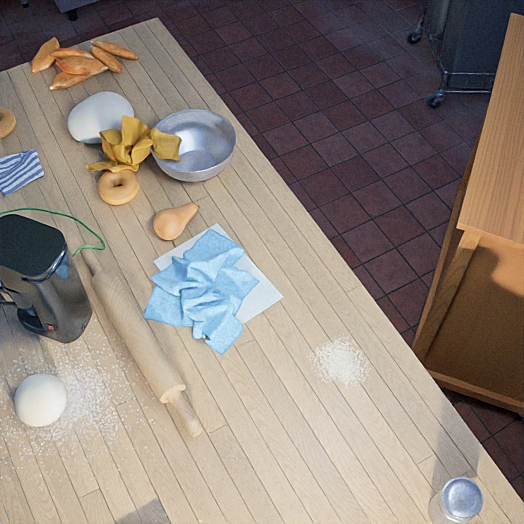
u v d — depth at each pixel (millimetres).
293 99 3019
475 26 2625
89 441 1163
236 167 1555
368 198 2675
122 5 3463
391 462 1146
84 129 1553
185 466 1140
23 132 1622
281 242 1428
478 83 2883
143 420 1189
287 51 3228
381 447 1163
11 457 1140
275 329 1304
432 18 3017
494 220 1452
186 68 1766
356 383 1237
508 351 1828
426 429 1182
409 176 2750
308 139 2868
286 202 1494
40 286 1107
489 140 1601
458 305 1756
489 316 1738
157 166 1555
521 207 1476
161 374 1184
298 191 2694
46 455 1144
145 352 1210
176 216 1390
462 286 1686
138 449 1156
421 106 3007
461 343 1891
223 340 1285
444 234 2572
